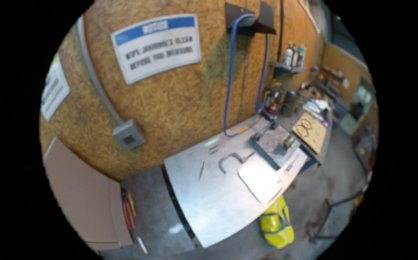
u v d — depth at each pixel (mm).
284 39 449
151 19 167
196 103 495
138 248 192
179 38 262
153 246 234
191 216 379
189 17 216
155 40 228
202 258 503
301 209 729
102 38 112
